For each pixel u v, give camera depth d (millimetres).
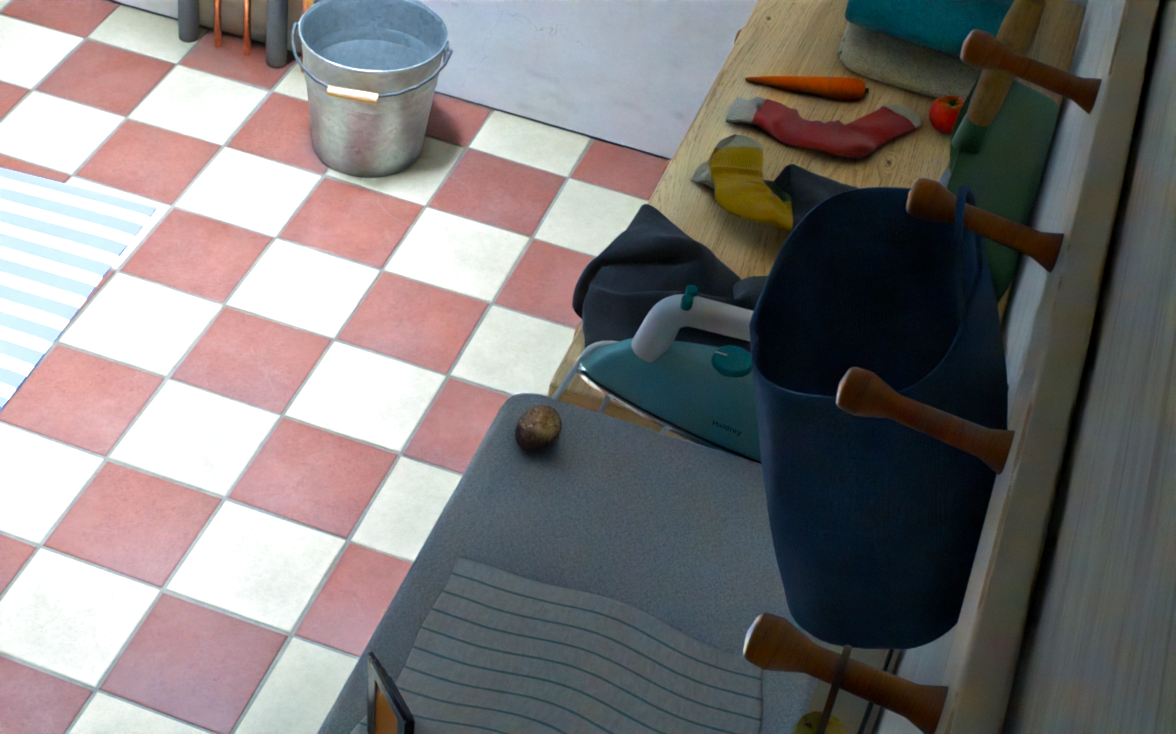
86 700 2714
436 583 1774
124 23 3960
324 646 2835
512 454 1906
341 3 3648
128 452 3074
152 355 3243
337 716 1652
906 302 1170
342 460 3113
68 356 3220
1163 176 801
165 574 2898
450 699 1677
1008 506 791
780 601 1803
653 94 3731
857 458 993
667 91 3717
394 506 3052
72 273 3365
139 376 3203
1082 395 886
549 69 3774
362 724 1647
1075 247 926
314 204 3586
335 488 3066
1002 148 1356
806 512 1030
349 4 3657
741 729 1686
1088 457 760
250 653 2807
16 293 3312
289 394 3211
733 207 2403
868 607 1058
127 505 2991
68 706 2701
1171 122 842
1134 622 494
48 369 3192
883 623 1066
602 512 1862
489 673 1703
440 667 1701
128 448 3080
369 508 3047
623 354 1981
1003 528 782
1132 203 933
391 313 3386
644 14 3627
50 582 2861
